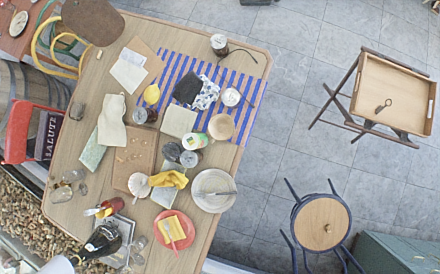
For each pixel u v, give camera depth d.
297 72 1.815
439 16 1.930
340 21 1.906
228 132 0.958
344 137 1.709
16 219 0.976
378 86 0.963
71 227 0.883
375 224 1.560
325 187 1.636
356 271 1.281
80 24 0.813
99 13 0.865
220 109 0.996
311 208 1.184
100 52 1.047
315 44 1.862
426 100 0.946
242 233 1.574
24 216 1.028
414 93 0.954
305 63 1.830
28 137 1.354
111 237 0.772
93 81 1.035
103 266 0.979
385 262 1.064
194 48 1.058
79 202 0.912
